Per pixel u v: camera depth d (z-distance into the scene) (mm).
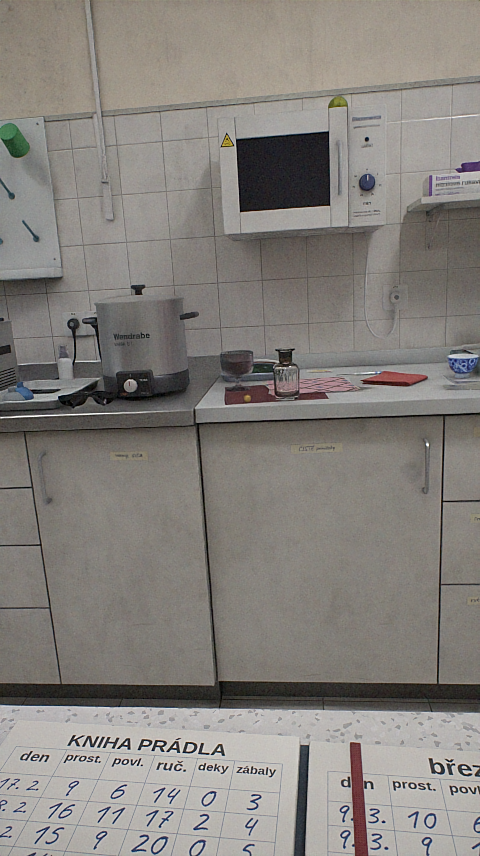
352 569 1565
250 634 1641
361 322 1987
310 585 1588
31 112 1926
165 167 1928
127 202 1965
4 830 346
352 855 321
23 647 1697
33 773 385
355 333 1998
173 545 1575
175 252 1989
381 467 1491
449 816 341
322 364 2015
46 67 1889
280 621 1622
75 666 1696
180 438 1502
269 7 1791
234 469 1529
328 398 1489
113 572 1612
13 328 2106
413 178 1866
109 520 1575
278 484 1528
